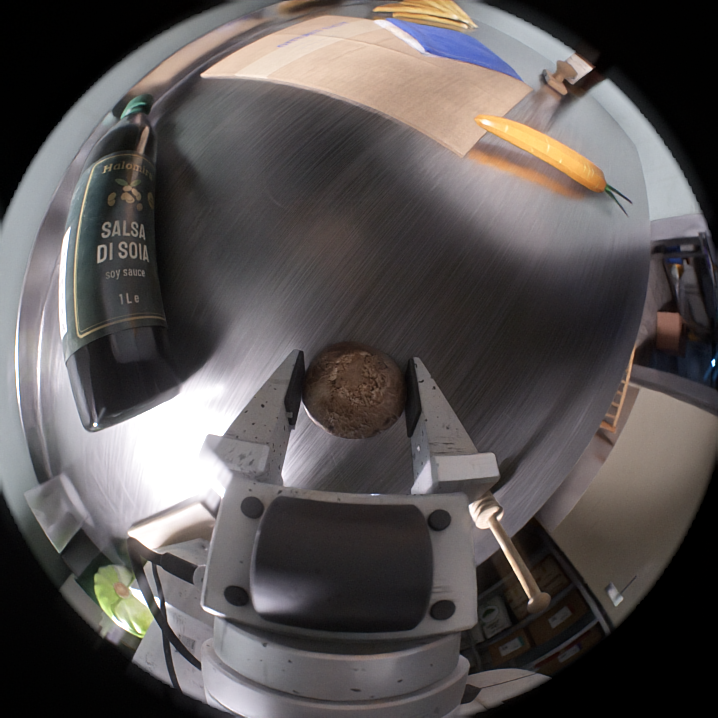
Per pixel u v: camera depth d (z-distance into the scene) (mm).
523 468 151
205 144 121
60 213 92
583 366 141
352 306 138
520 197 126
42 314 133
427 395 105
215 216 130
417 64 103
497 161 122
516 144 106
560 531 791
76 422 154
